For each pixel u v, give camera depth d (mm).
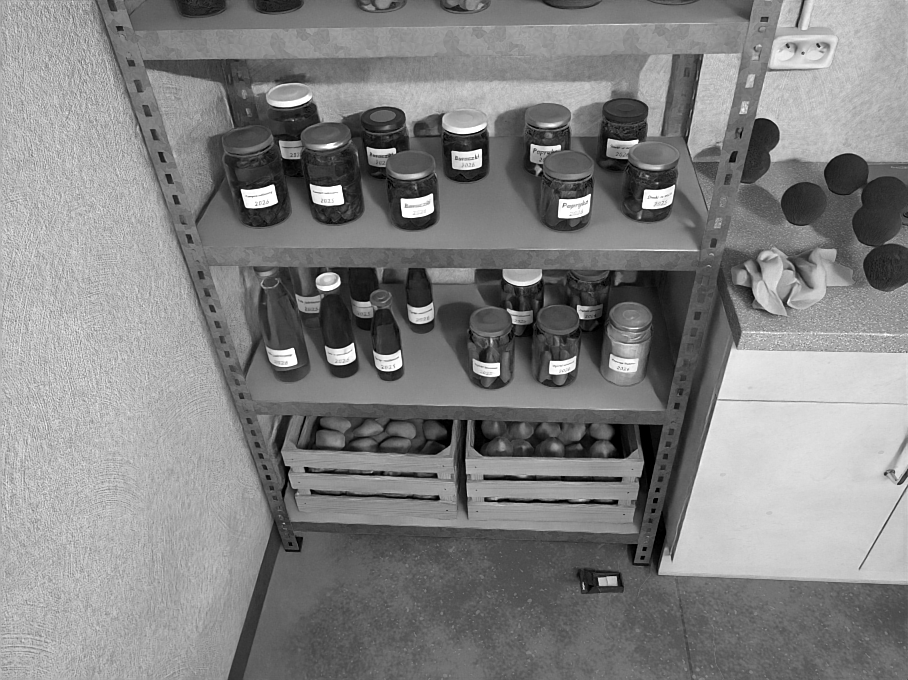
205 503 1455
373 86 1521
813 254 1221
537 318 1464
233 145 1229
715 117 1516
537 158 1383
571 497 1723
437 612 1773
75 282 1014
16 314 896
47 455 960
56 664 987
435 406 1514
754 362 1261
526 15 1034
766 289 1181
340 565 1875
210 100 1445
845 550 1599
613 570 1837
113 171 1104
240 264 1306
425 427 1860
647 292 1754
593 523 1786
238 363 1468
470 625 1746
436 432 1839
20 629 913
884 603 1748
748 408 1334
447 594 1806
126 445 1155
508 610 1770
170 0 1138
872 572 1760
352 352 1541
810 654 1667
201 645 1448
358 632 1744
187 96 1345
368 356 1627
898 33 1385
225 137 1250
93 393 1062
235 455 1608
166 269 1276
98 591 1084
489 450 1762
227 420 1559
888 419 1329
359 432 1856
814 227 1383
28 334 918
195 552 1413
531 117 1357
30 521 928
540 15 1032
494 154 1488
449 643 1716
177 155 1310
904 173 1475
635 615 1749
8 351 883
